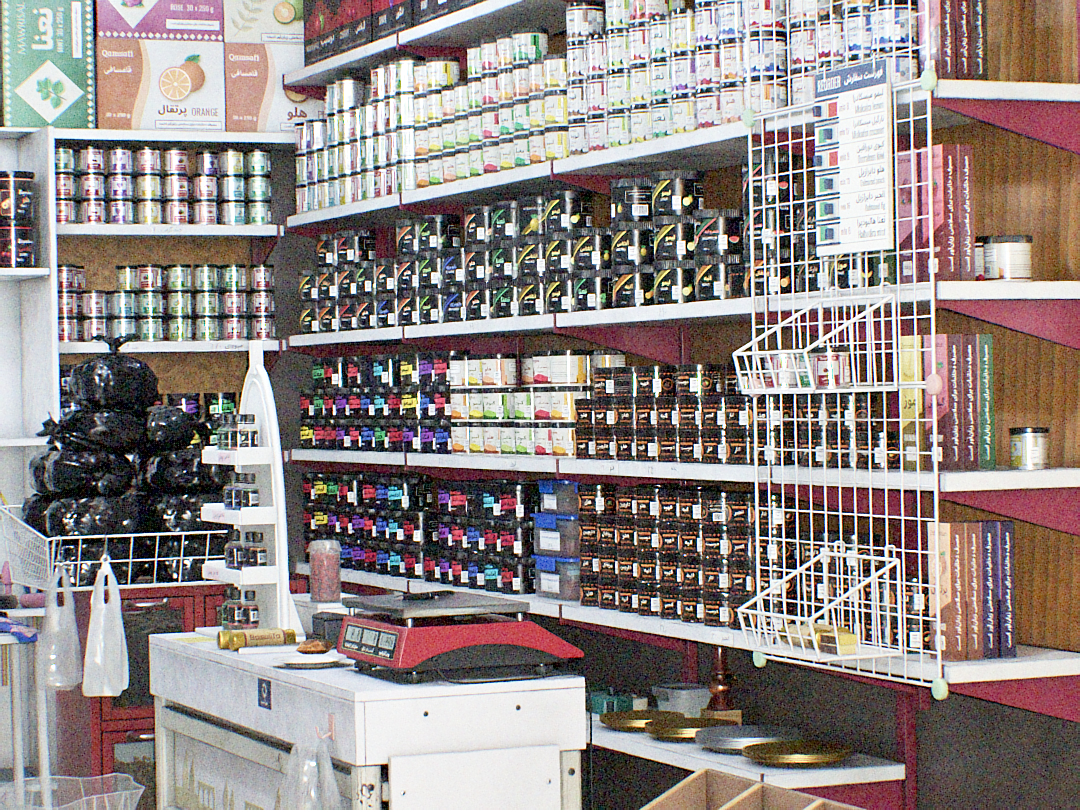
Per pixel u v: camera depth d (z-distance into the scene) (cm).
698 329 565.6
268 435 518.6
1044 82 448.4
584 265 551.0
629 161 531.1
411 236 644.6
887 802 489.6
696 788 442.6
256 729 472.9
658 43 517.8
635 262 533.4
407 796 427.8
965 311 426.3
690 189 516.8
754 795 424.9
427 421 633.0
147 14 707.3
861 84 439.4
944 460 430.1
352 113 675.8
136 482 643.2
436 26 617.0
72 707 631.0
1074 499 434.1
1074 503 434.0
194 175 713.6
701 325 564.3
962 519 473.9
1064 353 444.7
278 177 740.4
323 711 439.8
